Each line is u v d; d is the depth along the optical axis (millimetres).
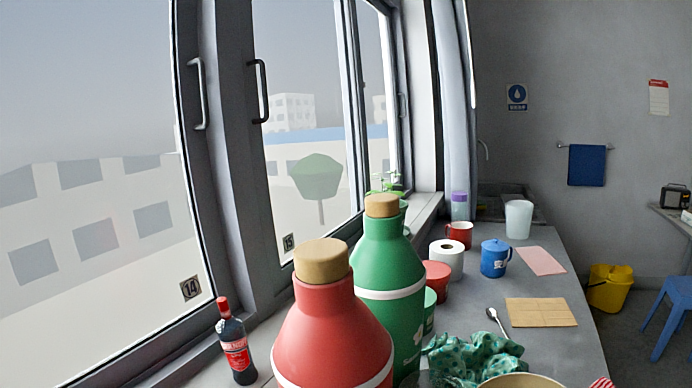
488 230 1169
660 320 1125
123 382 324
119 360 326
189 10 405
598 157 1527
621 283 1346
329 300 227
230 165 466
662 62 1117
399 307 362
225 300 357
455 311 685
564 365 425
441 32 1096
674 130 1181
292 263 642
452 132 1196
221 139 457
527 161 1877
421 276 380
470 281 811
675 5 896
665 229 1341
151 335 384
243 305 547
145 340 373
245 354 371
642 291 1476
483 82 1904
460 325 629
